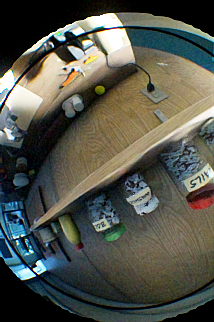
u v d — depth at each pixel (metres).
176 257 0.202
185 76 0.241
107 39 0.061
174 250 0.210
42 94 0.196
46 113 0.277
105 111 0.347
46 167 0.483
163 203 0.243
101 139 0.336
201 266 0.157
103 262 0.286
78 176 0.359
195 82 0.226
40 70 0.108
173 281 0.176
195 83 0.227
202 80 0.214
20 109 0.145
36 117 0.254
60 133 0.426
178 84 0.252
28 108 0.169
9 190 0.370
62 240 0.388
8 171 0.298
